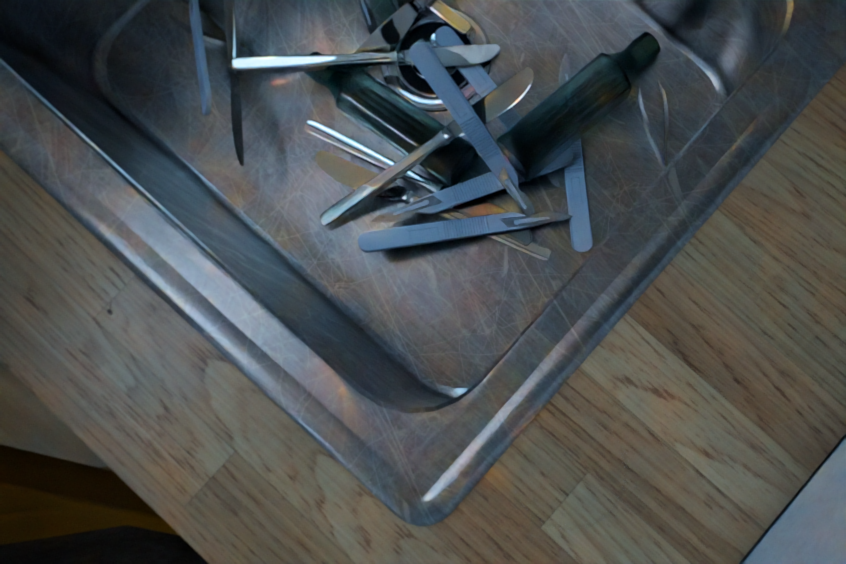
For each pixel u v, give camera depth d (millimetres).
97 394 552
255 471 544
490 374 550
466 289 733
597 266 559
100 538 948
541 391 546
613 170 747
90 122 628
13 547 949
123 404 551
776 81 576
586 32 766
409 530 538
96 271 564
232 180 749
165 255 562
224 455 546
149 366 554
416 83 760
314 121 747
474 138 699
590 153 750
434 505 536
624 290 555
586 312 555
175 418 549
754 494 540
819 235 563
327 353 562
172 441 547
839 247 562
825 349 552
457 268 736
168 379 553
